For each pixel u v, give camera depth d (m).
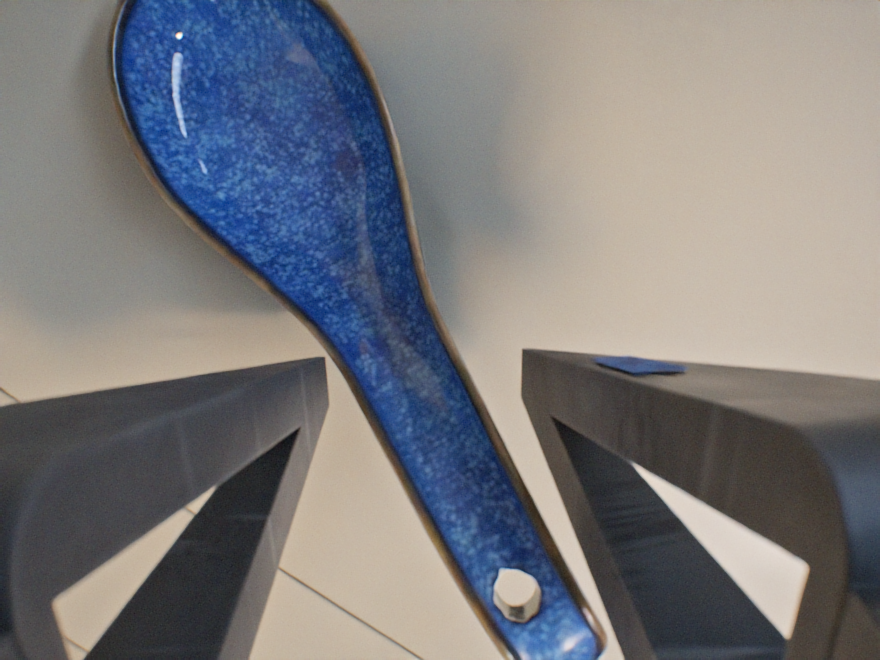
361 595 0.149
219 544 0.081
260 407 0.081
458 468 0.102
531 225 0.137
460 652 0.150
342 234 0.132
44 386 0.146
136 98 0.122
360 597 0.149
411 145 0.136
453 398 0.106
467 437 0.103
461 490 0.101
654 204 0.135
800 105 0.132
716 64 0.131
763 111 0.132
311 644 0.151
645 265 0.137
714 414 0.053
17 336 0.145
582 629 0.091
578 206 0.136
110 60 0.118
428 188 0.137
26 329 0.144
